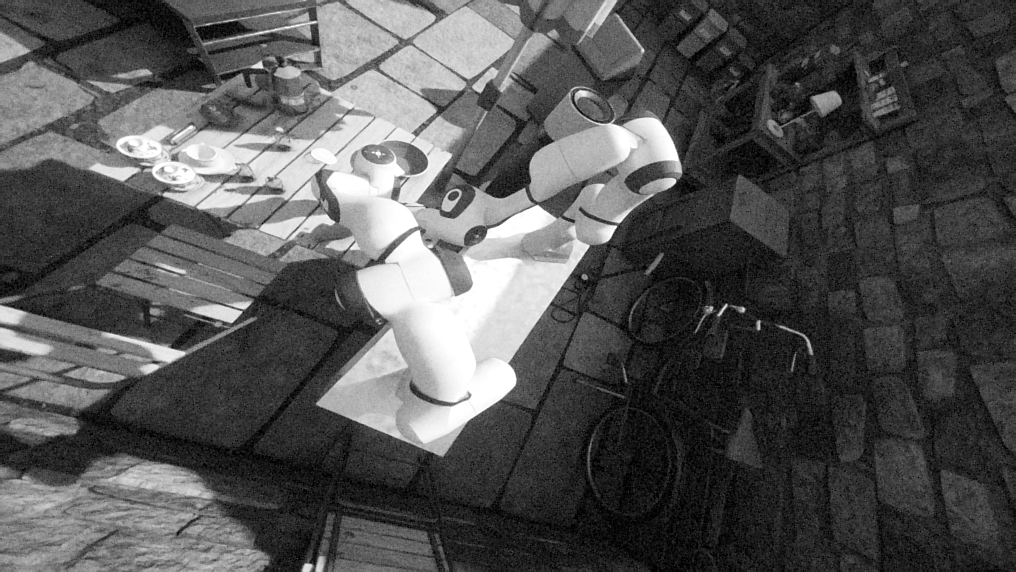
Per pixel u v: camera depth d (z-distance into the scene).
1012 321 1.176
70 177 1.297
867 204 1.881
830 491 1.254
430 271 0.492
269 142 0.981
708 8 3.882
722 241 2.023
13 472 0.777
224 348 1.338
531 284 1.185
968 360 1.203
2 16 1.359
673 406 1.519
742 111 3.778
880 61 2.550
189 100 1.562
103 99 1.420
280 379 1.385
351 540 0.839
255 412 1.318
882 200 1.837
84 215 1.280
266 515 0.951
